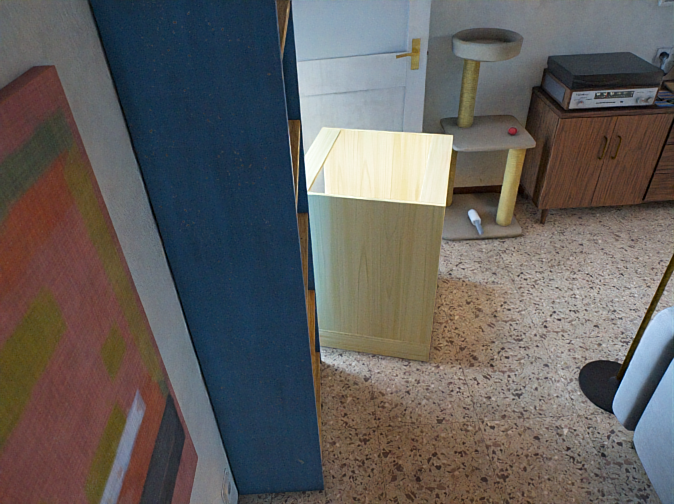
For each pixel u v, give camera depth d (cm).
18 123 57.0
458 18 267.4
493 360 222.2
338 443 192.7
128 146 96.0
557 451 186.8
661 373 154.7
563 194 286.0
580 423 195.8
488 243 291.1
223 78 90.2
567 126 261.0
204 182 102.6
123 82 89.8
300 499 176.0
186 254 113.4
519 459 184.8
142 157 98.7
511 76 287.3
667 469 149.8
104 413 74.2
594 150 270.0
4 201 53.8
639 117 259.7
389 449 189.9
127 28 84.5
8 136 55.1
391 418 200.6
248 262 115.5
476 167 321.6
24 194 57.4
